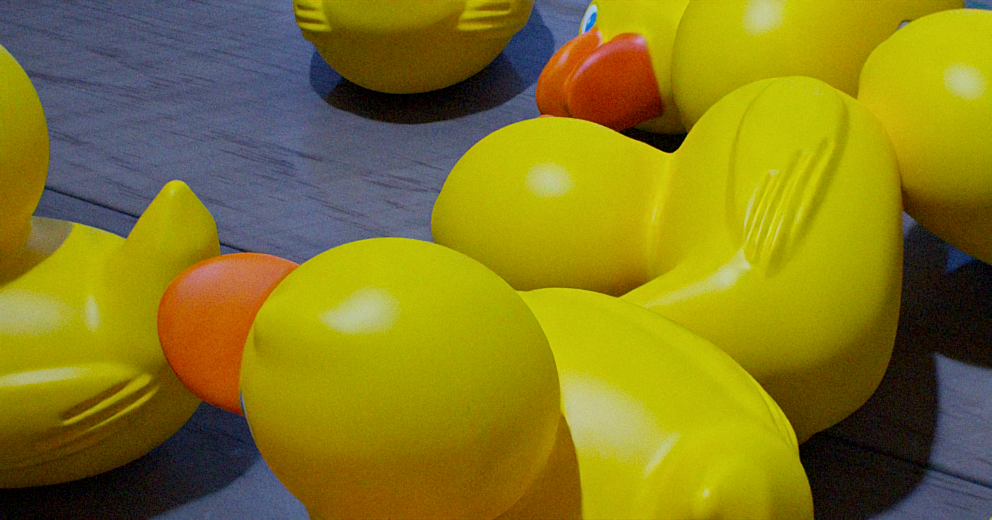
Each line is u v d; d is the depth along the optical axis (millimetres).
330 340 288
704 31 463
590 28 510
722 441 311
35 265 384
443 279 295
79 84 572
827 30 459
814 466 397
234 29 601
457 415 289
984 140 391
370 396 286
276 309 293
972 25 403
